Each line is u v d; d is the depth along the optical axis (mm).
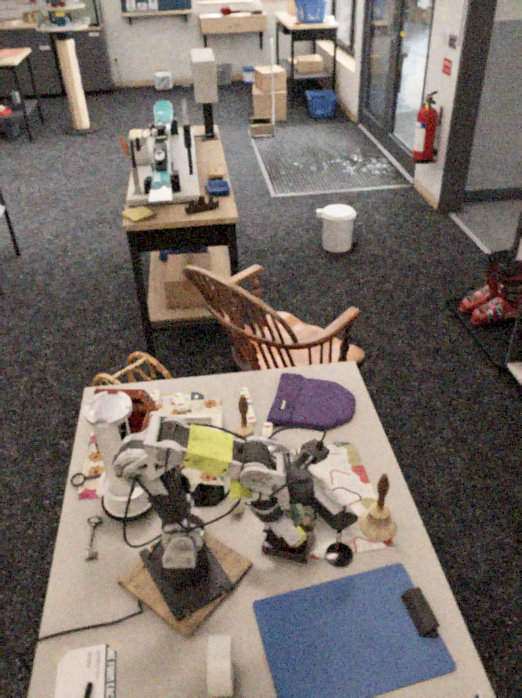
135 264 2762
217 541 1280
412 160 4472
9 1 7575
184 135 2880
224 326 2195
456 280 3675
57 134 6523
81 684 1060
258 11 7832
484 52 3867
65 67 6204
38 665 1090
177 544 1110
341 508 1278
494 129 4336
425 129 4298
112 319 3427
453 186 4375
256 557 1262
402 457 2489
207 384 1738
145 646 1113
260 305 1826
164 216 2694
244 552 1272
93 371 3032
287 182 5111
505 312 3201
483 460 2462
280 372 1774
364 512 1346
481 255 3933
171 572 1149
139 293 2851
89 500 1400
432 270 3787
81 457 1514
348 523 1308
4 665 1834
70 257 4086
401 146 5280
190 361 3077
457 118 4092
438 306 3438
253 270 2397
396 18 5094
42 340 3274
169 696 1040
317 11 6682
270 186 5052
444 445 2538
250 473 998
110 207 4789
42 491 2396
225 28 7774
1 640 1899
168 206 2788
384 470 1449
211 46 8172
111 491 1317
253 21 7768
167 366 3048
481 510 2257
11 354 3175
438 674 1054
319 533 1304
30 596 2021
